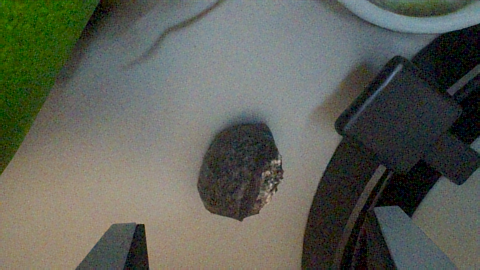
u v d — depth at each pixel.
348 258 0.280
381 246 0.189
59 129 0.240
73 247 0.263
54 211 0.254
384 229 0.196
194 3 0.235
